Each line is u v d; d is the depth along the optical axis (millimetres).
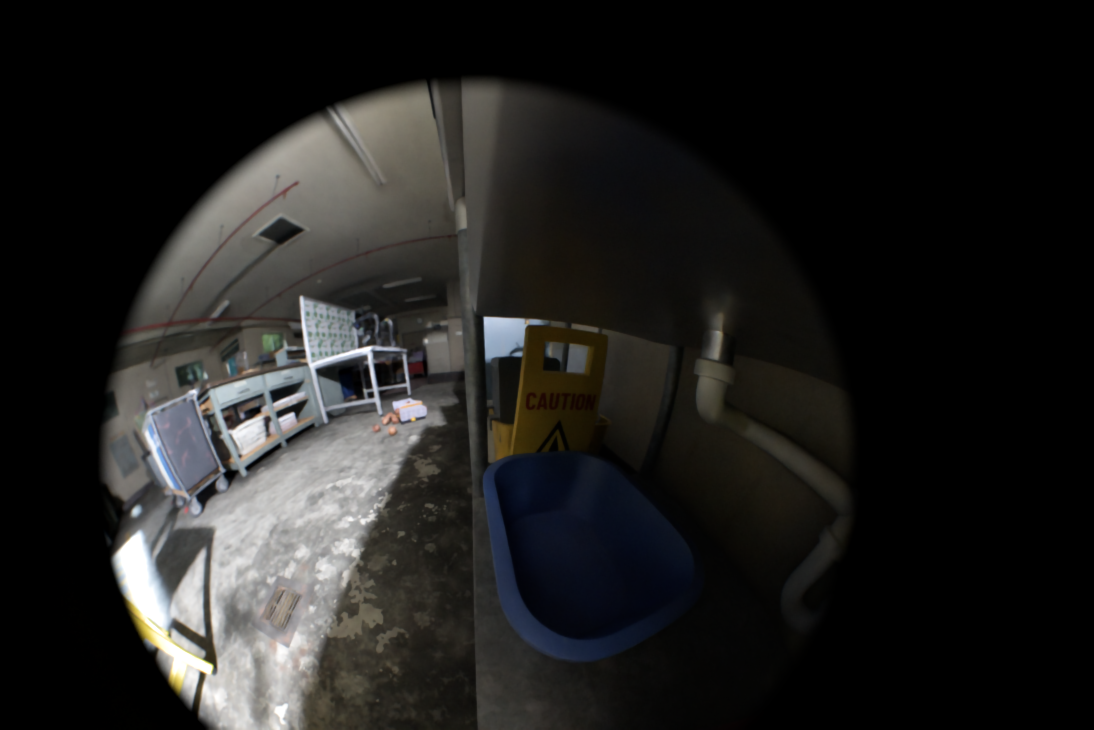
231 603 228
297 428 1672
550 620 215
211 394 593
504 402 567
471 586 459
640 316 157
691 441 353
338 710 137
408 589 445
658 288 79
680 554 154
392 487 866
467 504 755
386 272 3410
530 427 462
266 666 143
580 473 375
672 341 223
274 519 620
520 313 247
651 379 476
